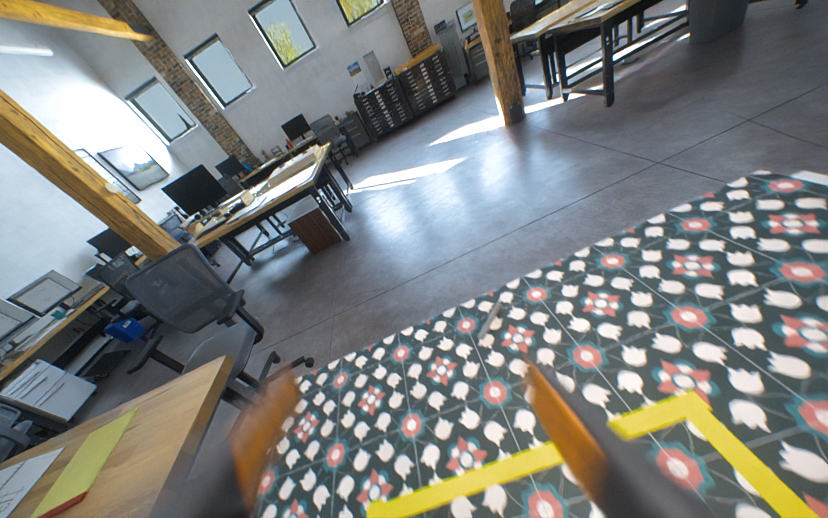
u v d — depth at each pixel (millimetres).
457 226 2379
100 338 4052
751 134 1671
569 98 3323
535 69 4988
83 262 4268
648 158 1925
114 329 3854
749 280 487
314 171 2994
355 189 4551
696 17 2756
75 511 761
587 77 3192
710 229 587
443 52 5741
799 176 587
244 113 6689
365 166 5384
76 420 2940
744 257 518
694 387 418
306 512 535
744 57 2301
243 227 3744
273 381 92
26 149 3005
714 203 627
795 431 346
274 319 2622
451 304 1754
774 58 2111
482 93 5455
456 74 6321
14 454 2035
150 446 821
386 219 3140
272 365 2120
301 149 6989
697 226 605
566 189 2081
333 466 578
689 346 457
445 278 1960
